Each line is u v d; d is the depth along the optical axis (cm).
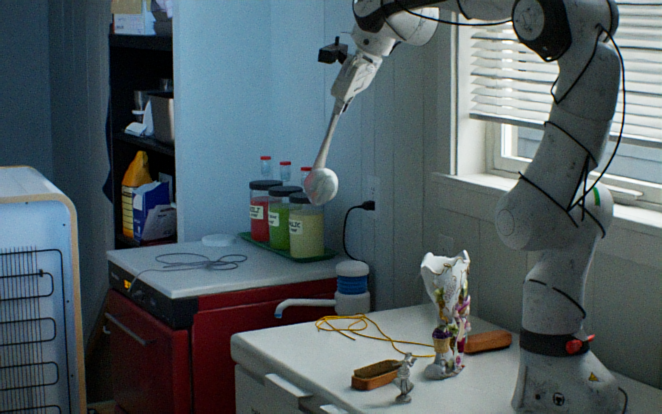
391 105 315.5
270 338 256.3
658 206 241.2
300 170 366.5
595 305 248.6
